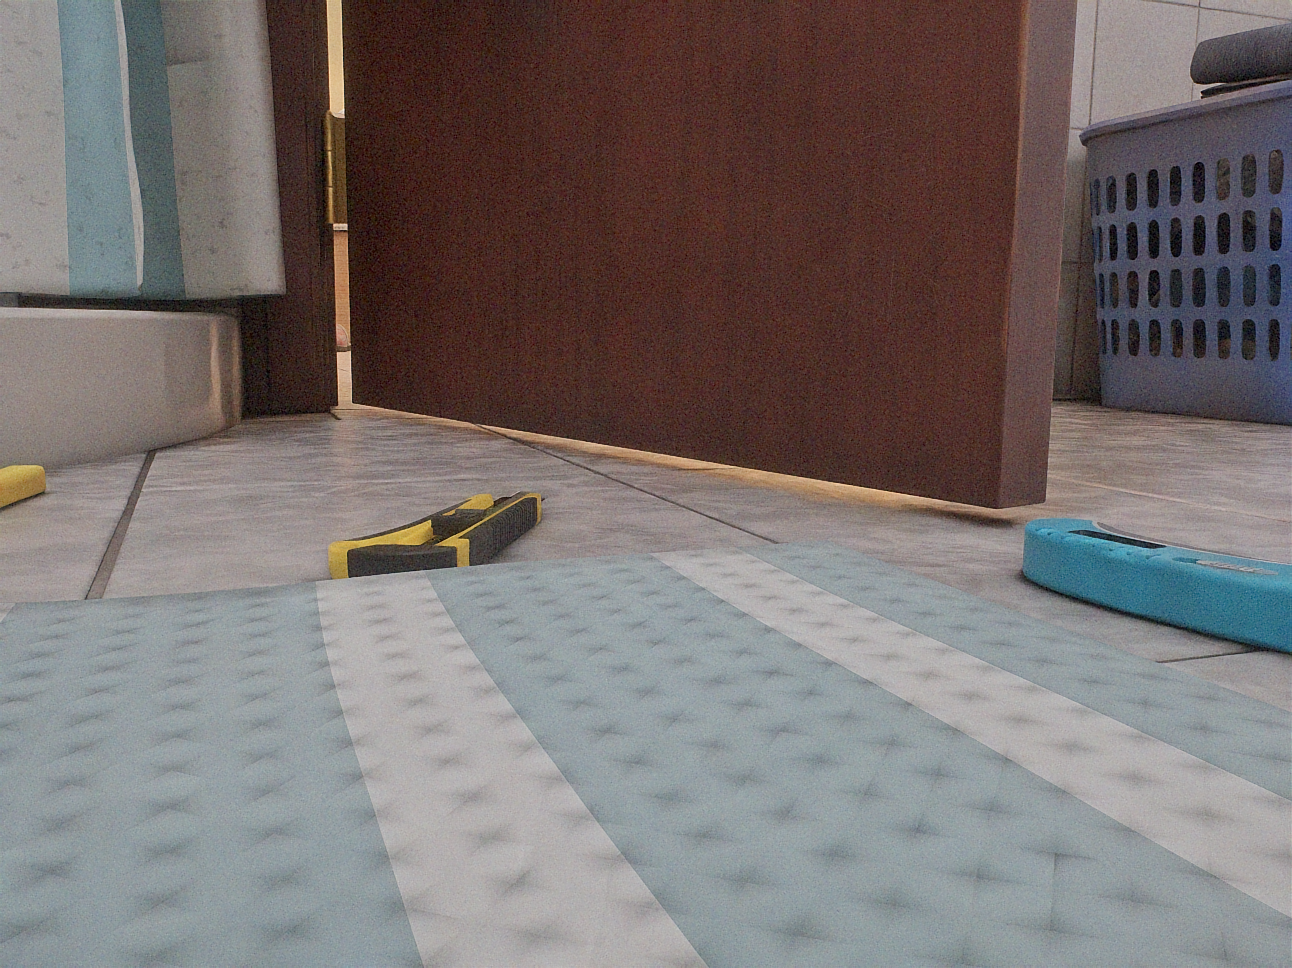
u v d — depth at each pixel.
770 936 0.147
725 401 0.630
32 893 0.159
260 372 1.036
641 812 0.187
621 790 0.195
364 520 0.495
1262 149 1.020
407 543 0.384
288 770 0.201
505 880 0.164
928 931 0.148
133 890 0.160
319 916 0.153
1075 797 0.189
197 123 0.865
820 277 0.564
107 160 0.788
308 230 1.030
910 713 0.229
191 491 0.573
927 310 0.512
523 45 0.774
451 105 0.865
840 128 0.546
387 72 0.953
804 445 0.582
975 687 0.245
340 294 3.316
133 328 0.721
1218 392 1.106
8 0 0.749
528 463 0.701
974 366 0.493
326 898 0.158
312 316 1.042
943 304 0.504
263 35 0.869
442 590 0.328
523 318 0.802
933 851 0.170
